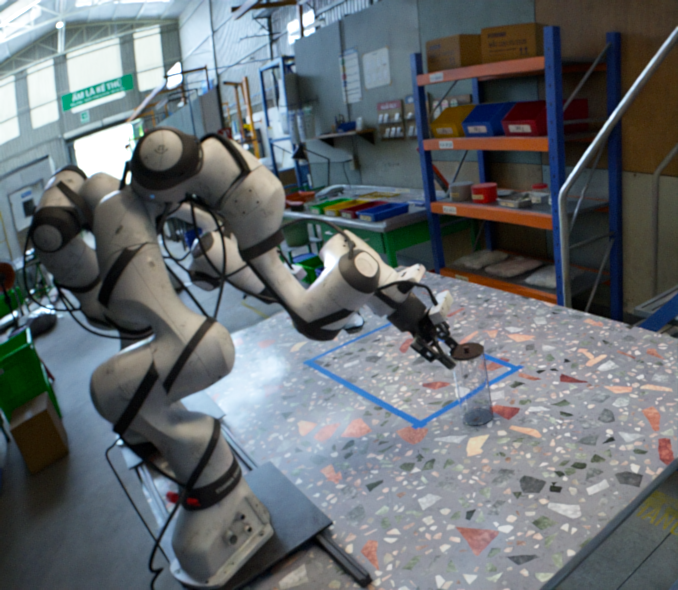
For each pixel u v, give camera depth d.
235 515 0.793
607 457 1.086
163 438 0.676
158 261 0.647
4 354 2.419
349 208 2.974
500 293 1.871
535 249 3.015
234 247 0.989
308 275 3.846
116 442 1.050
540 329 1.604
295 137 3.875
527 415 1.217
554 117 1.989
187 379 0.675
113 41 10.736
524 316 1.690
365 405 1.262
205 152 0.672
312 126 3.745
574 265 2.874
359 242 0.941
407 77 2.993
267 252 0.817
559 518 0.942
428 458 1.086
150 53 12.118
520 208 2.434
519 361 1.435
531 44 2.020
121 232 0.585
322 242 4.259
